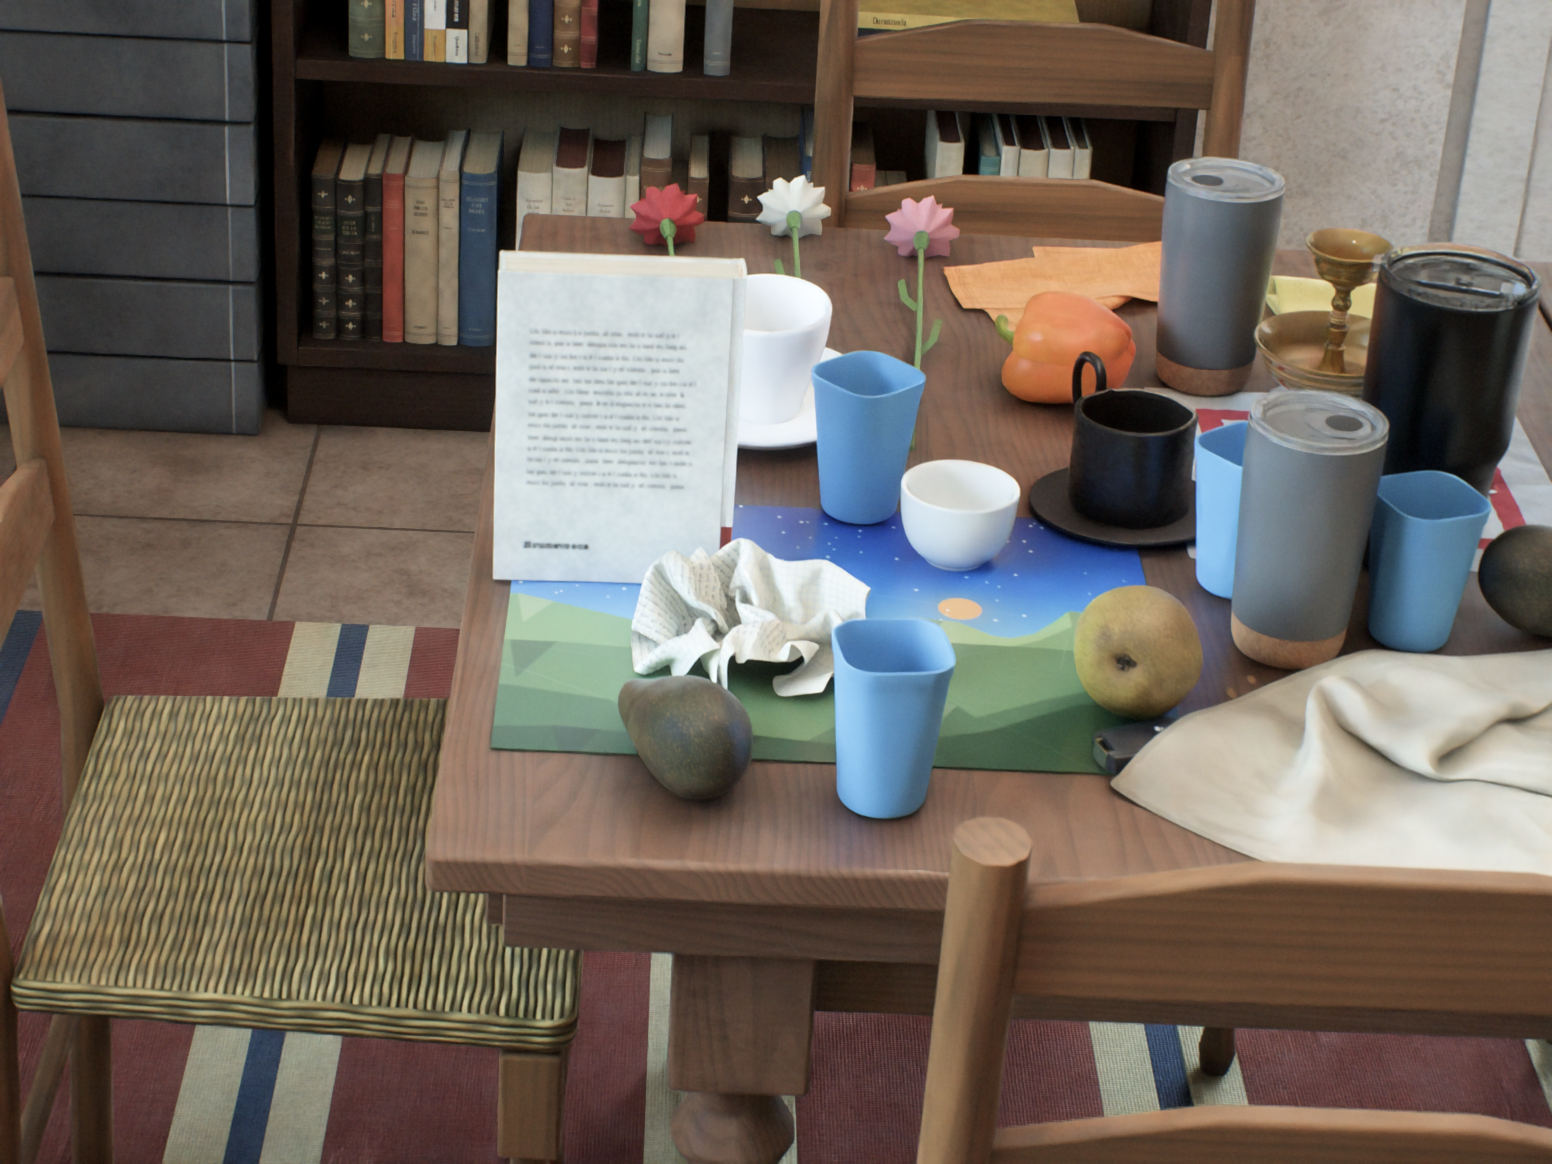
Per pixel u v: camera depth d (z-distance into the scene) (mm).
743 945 1844
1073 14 3819
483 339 3944
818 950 1846
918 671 1816
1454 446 2027
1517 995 1411
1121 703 1881
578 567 2027
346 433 3964
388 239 3882
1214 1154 1463
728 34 3769
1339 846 1806
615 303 1945
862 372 2132
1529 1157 1465
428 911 2222
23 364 2302
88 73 3729
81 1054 2582
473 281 3908
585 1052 2862
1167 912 1384
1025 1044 2910
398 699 2475
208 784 2351
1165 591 2069
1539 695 1963
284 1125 2747
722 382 1972
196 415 3928
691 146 3943
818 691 1900
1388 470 2057
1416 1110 2855
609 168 3886
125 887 2227
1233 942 1393
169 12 3689
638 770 1838
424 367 3930
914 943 1844
